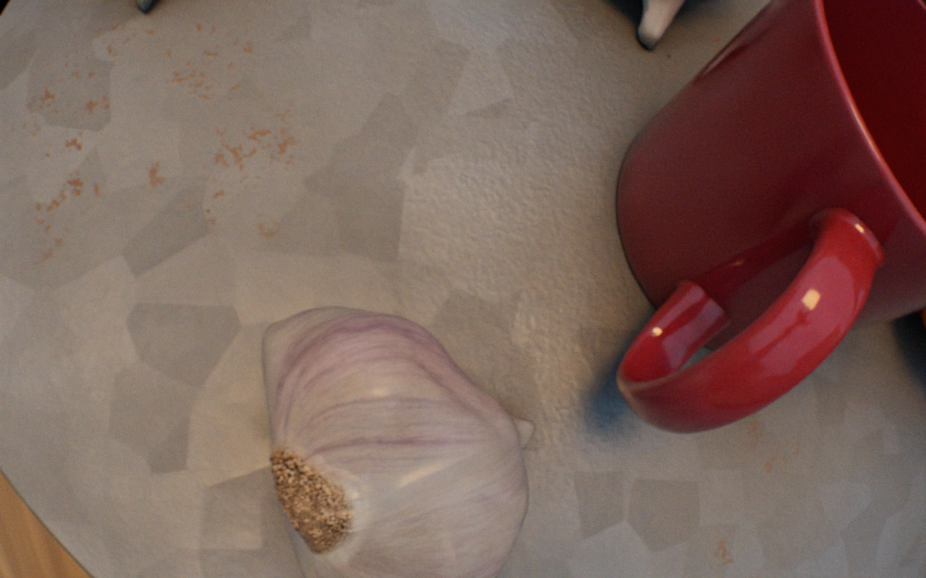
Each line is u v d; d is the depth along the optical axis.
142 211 0.169
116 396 0.158
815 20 0.105
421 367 0.124
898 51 0.148
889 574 0.194
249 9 0.186
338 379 0.119
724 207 0.145
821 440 0.196
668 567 0.178
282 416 0.126
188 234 0.170
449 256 0.183
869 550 0.193
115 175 0.169
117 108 0.172
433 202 0.186
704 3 0.222
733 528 0.184
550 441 0.179
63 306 0.159
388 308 0.177
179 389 0.162
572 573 0.173
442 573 0.116
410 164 0.186
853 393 0.203
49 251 0.161
